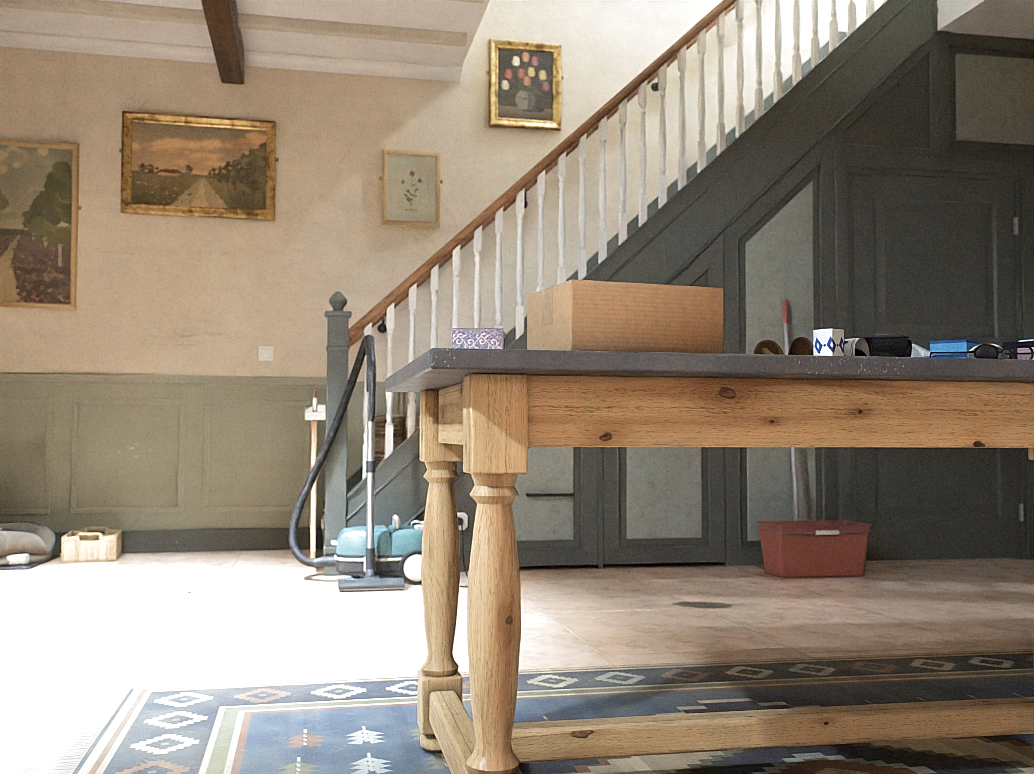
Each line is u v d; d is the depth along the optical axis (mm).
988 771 2007
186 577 4631
